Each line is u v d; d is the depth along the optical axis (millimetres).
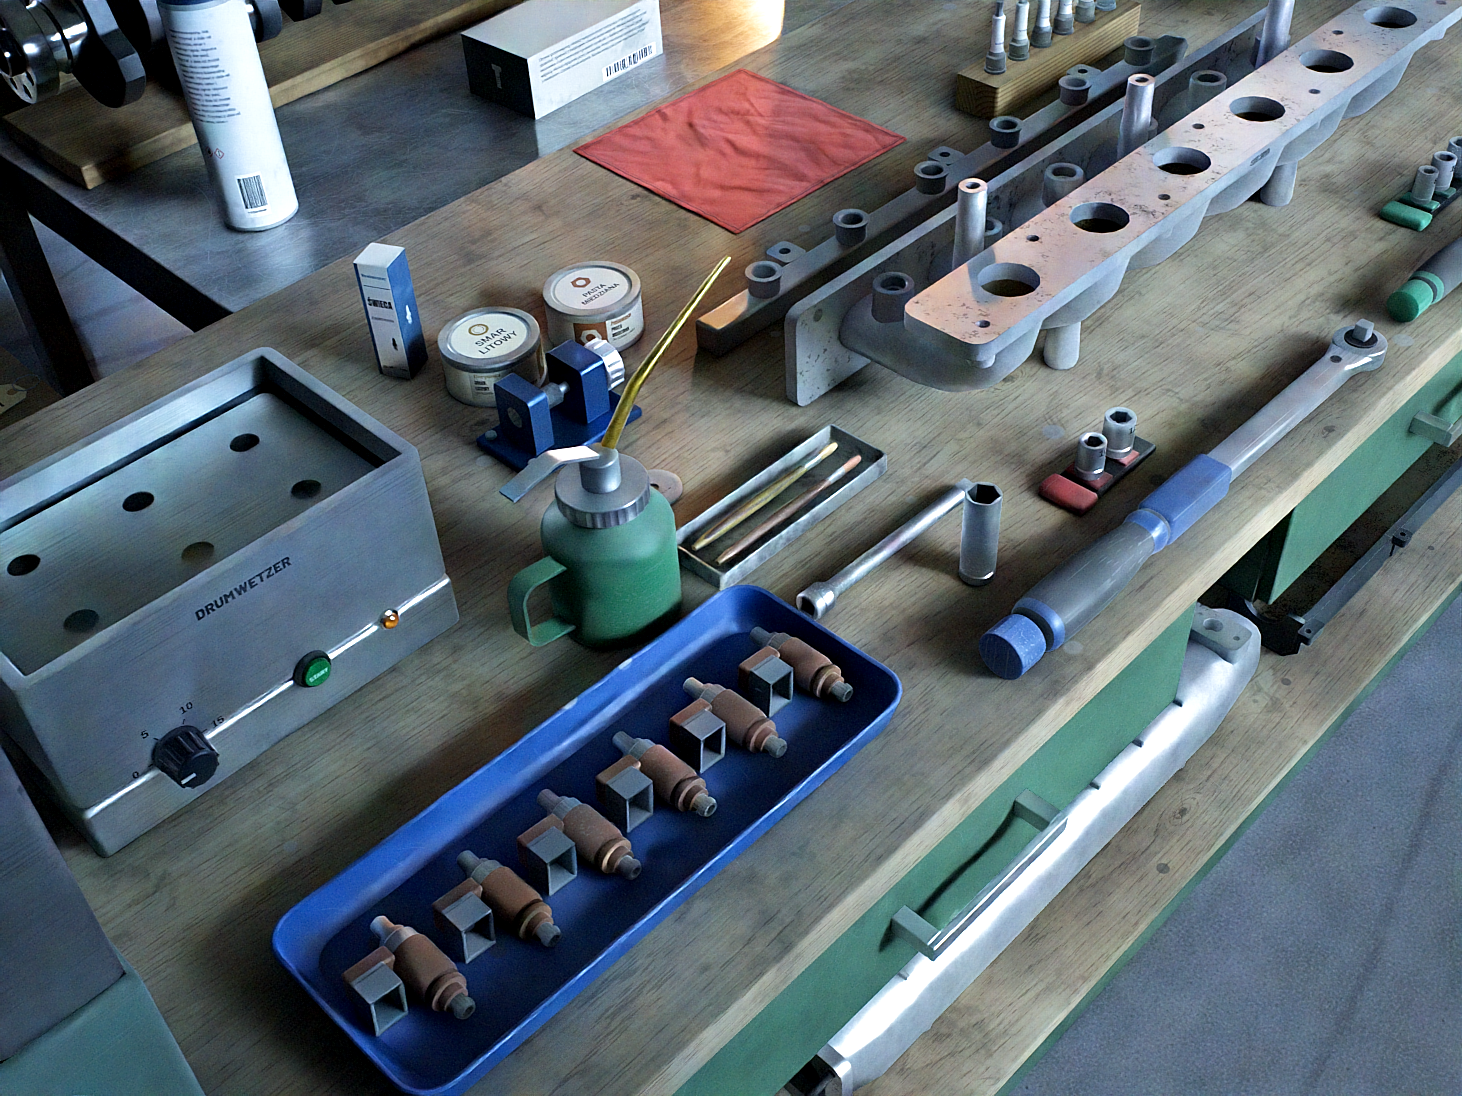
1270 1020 1671
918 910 934
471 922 732
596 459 841
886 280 1028
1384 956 1721
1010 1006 1298
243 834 814
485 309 1095
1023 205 1130
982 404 1048
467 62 1458
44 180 1399
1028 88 1341
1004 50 1357
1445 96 1325
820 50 1445
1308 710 1515
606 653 897
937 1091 1247
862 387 1068
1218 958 1729
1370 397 1033
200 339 1149
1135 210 995
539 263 1203
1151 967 1725
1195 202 1009
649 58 1514
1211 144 1051
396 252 1050
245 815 823
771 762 827
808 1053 912
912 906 923
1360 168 1246
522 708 869
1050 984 1311
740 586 896
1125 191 1012
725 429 1042
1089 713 991
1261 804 1466
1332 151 1267
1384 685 2006
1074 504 959
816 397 1061
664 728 848
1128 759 1338
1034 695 858
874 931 898
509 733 856
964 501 890
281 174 1304
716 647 890
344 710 874
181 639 764
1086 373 1067
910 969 1198
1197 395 1044
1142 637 903
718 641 893
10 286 1763
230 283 1259
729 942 752
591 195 1274
